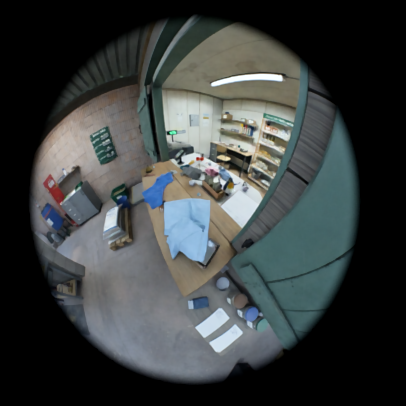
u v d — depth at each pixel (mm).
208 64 487
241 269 206
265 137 1686
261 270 148
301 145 62
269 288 117
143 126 869
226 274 493
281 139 1315
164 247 354
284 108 822
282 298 73
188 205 522
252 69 352
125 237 1122
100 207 1665
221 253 334
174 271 286
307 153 57
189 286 248
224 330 213
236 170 2895
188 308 343
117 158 1620
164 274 942
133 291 697
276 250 109
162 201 548
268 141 1517
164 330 405
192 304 358
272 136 1496
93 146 1005
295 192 98
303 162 69
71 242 757
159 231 407
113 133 1230
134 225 1445
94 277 592
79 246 818
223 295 393
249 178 2555
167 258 321
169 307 641
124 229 1222
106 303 406
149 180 730
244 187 650
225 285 438
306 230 55
